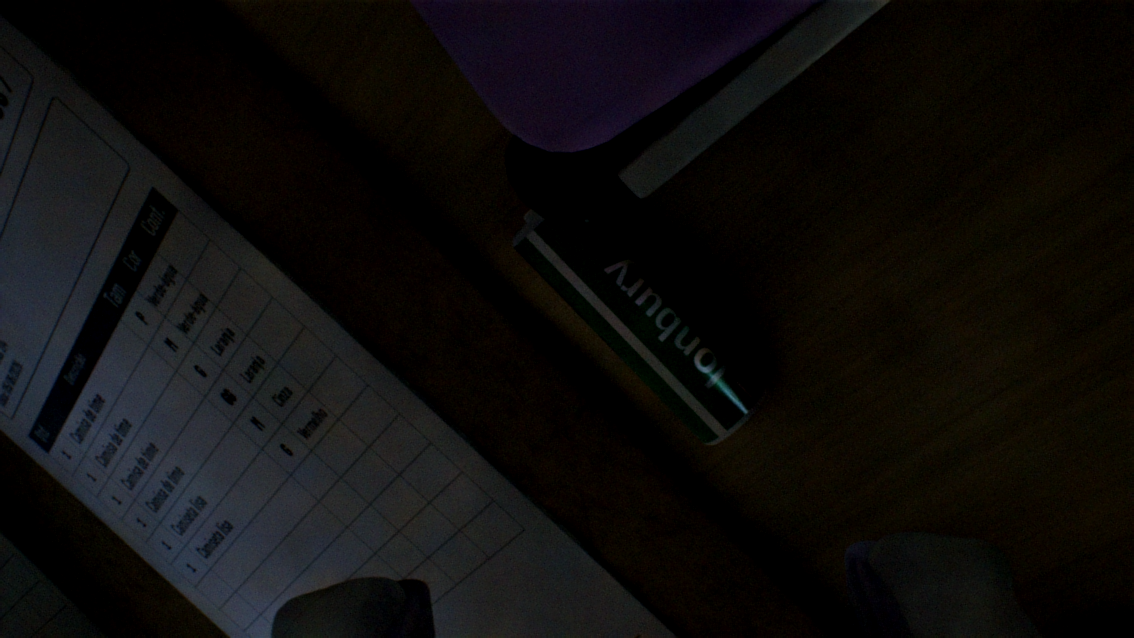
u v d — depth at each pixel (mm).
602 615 336
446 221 295
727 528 301
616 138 227
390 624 134
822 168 242
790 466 286
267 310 334
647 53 196
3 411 427
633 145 230
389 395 329
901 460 271
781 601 304
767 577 302
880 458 273
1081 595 268
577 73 204
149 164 324
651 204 265
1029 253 232
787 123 241
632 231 272
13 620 525
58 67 320
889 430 268
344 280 315
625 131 229
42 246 365
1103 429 244
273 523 387
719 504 303
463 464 330
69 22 312
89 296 368
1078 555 263
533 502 325
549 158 225
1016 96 218
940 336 250
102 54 312
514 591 349
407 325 313
